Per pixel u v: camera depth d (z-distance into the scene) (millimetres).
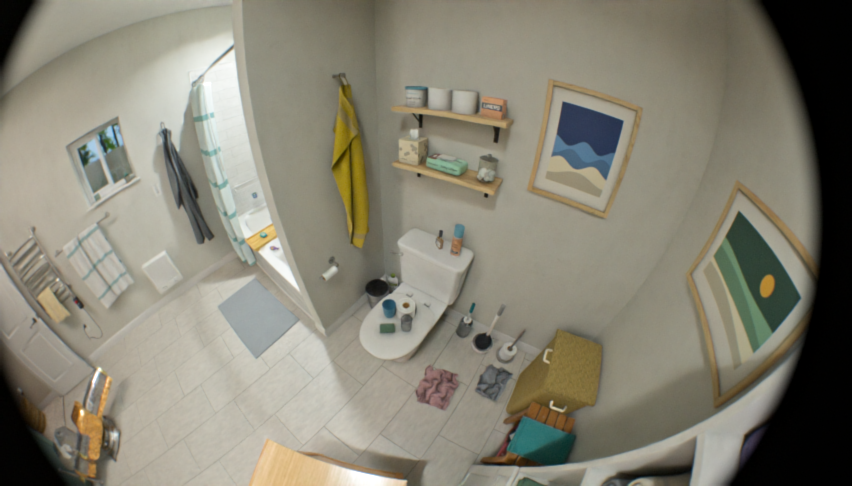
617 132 636
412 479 818
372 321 1345
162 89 1166
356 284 1800
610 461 164
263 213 2495
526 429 724
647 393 373
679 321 391
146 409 749
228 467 684
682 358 293
